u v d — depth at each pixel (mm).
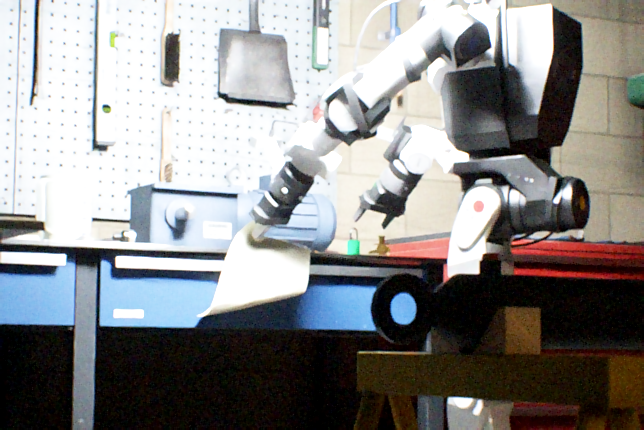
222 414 4131
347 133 3116
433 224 4510
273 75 4199
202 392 4108
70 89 3971
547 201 3108
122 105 4038
